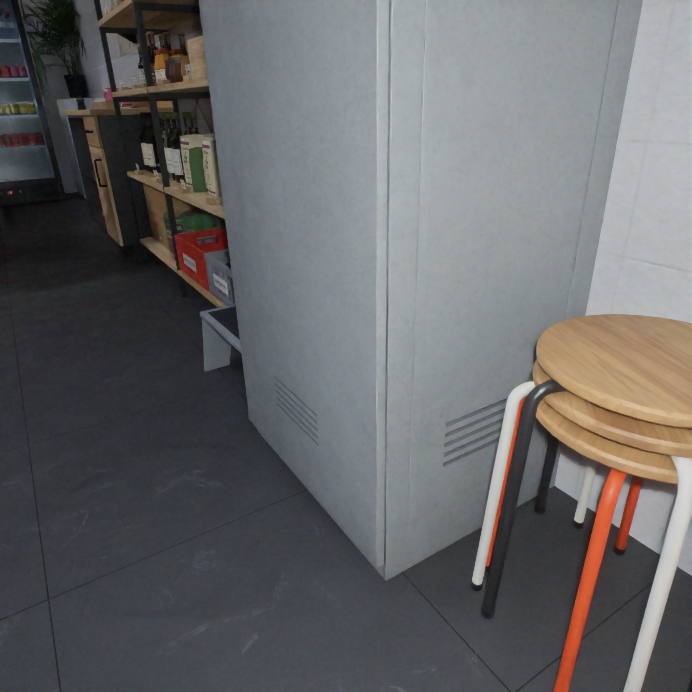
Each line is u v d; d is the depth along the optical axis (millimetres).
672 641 889
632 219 937
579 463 1172
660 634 901
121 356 1963
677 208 869
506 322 934
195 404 1634
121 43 3695
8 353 2014
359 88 672
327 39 705
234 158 1085
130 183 2966
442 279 812
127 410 1612
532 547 1082
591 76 831
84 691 838
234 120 1037
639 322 803
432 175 732
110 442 1460
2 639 924
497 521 968
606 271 1004
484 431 1015
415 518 990
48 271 3021
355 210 749
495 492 845
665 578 617
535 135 811
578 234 956
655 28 831
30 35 4722
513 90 756
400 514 964
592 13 786
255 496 1244
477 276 852
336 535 1126
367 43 637
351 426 930
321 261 874
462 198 776
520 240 877
